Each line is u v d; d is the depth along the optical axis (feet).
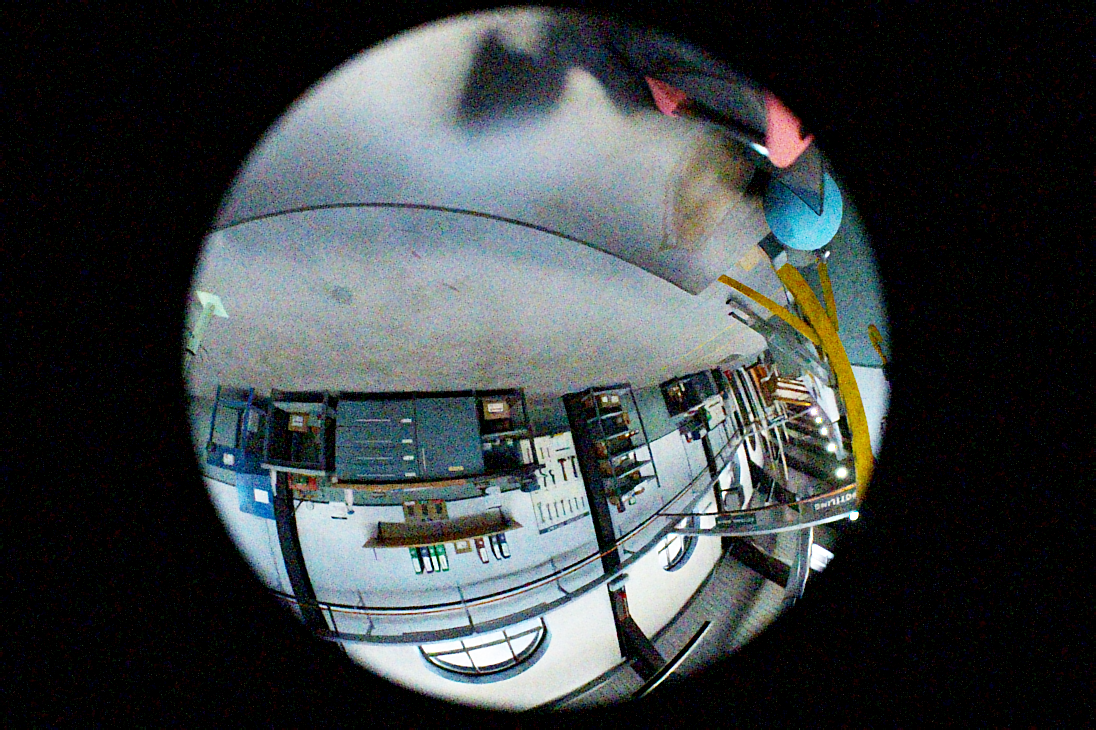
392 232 1.800
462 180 0.223
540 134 0.181
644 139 0.185
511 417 8.678
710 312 5.288
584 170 0.238
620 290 3.712
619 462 8.993
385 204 0.216
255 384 2.937
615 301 4.012
